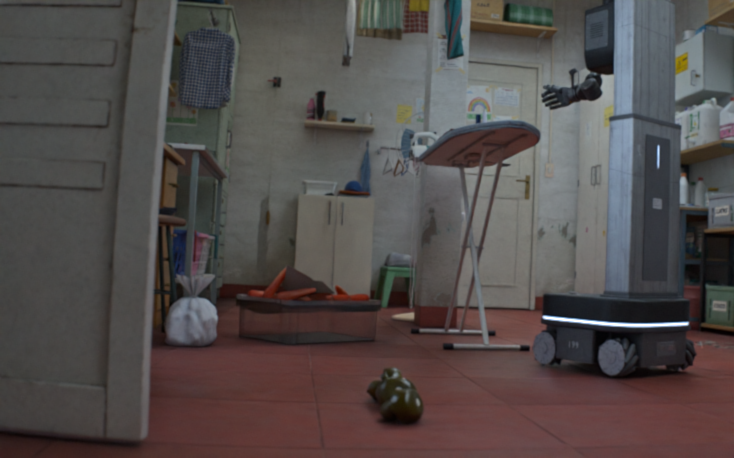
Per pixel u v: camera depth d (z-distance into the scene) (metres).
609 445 1.436
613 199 2.506
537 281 6.432
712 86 5.123
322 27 6.225
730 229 4.259
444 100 4.219
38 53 1.264
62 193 1.254
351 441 1.389
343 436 1.426
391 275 5.852
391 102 6.294
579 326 2.481
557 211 6.506
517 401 1.903
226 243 5.968
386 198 6.235
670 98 2.615
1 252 1.238
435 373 2.350
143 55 1.267
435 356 2.808
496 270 6.394
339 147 6.189
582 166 6.391
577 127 6.591
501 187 6.448
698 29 5.364
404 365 2.505
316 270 5.695
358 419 1.593
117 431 1.219
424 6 5.438
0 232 1.241
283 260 6.045
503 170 6.461
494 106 6.483
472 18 6.224
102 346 1.241
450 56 4.166
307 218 5.707
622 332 2.374
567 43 6.626
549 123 6.544
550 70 6.578
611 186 2.518
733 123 4.760
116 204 1.247
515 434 1.514
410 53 6.352
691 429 1.599
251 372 2.161
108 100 1.271
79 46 1.271
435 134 4.013
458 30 4.175
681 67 5.426
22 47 1.263
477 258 3.469
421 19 5.664
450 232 4.178
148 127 1.259
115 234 1.242
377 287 6.049
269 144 6.083
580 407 1.846
